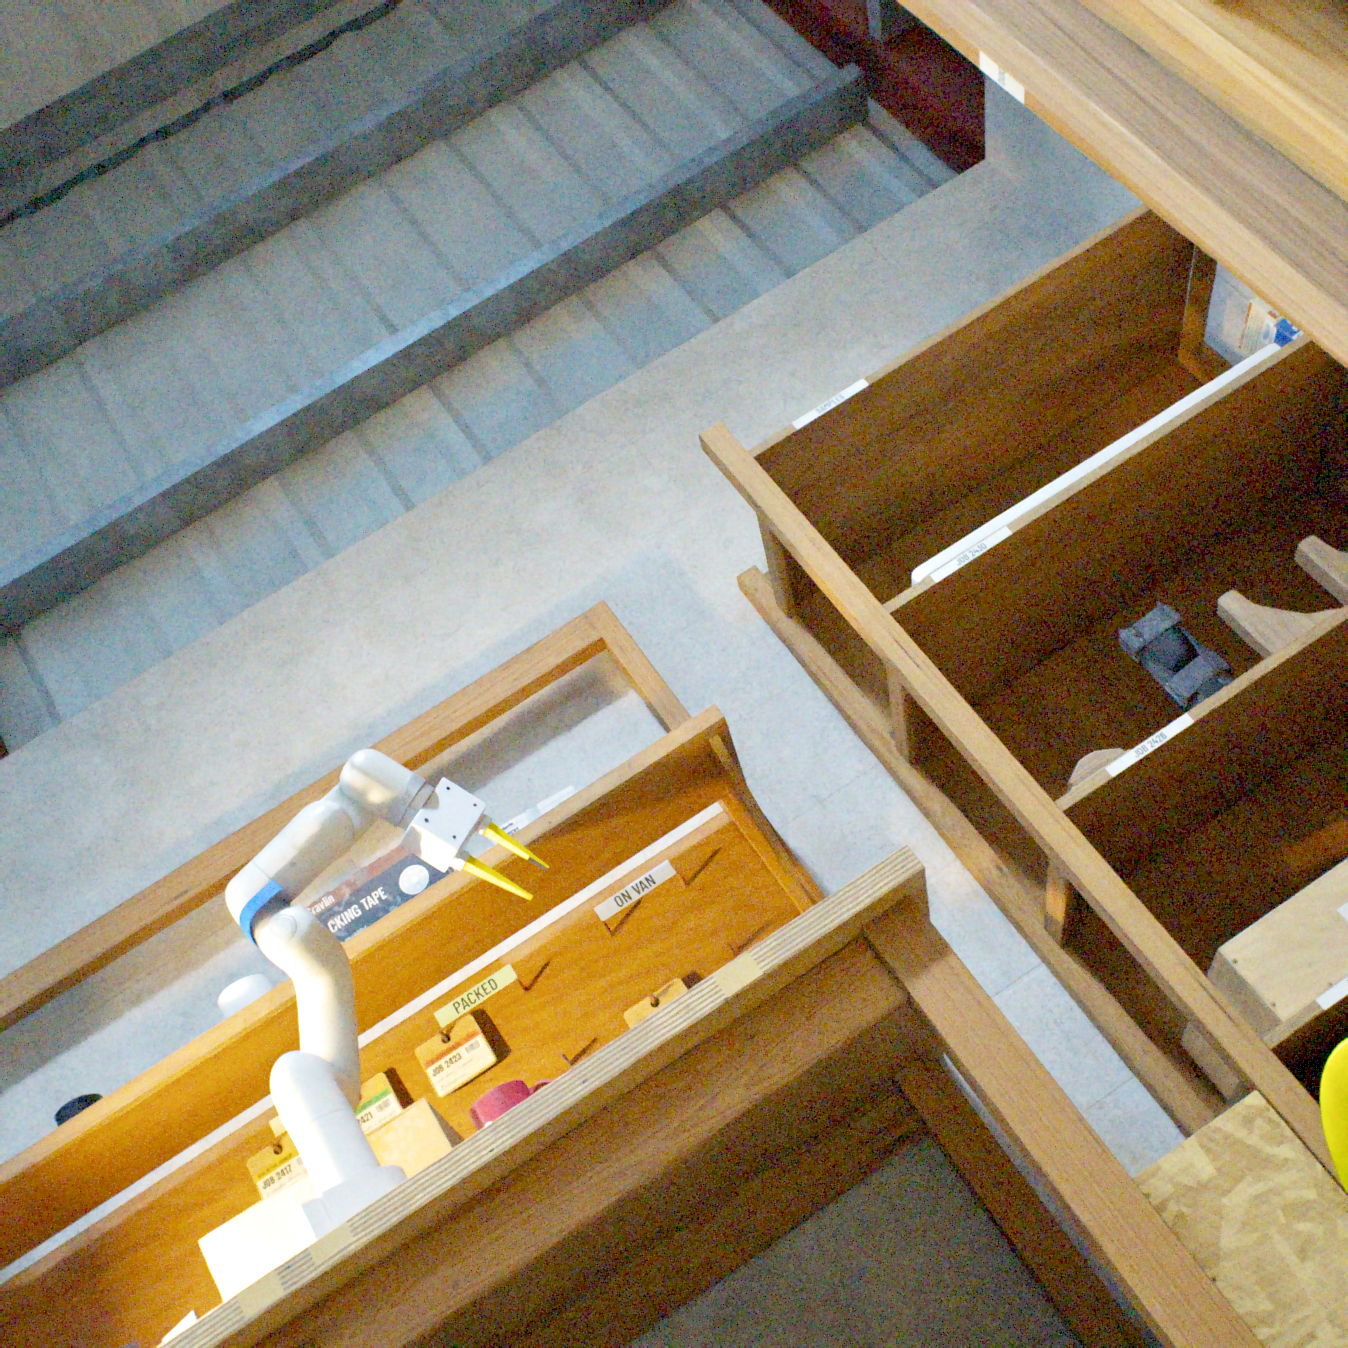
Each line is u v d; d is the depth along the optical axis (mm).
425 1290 1731
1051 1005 2508
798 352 3232
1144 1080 2379
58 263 4058
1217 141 1294
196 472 3442
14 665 3459
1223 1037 1953
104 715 3109
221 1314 1689
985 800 2670
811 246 3626
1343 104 1101
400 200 3941
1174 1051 2419
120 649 3428
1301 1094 1906
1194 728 2178
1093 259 2618
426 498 3476
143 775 3025
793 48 3951
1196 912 2515
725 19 4029
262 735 3020
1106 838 2333
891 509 2853
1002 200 3329
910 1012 2189
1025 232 3276
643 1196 2137
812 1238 2405
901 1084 2377
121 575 3513
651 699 2802
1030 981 2532
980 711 2750
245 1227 2041
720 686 2892
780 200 3712
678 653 2941
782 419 3157
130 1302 2494
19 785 3065
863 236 3350
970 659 2598
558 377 3574
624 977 2605
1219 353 3023
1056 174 3175
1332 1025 2092
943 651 2519
